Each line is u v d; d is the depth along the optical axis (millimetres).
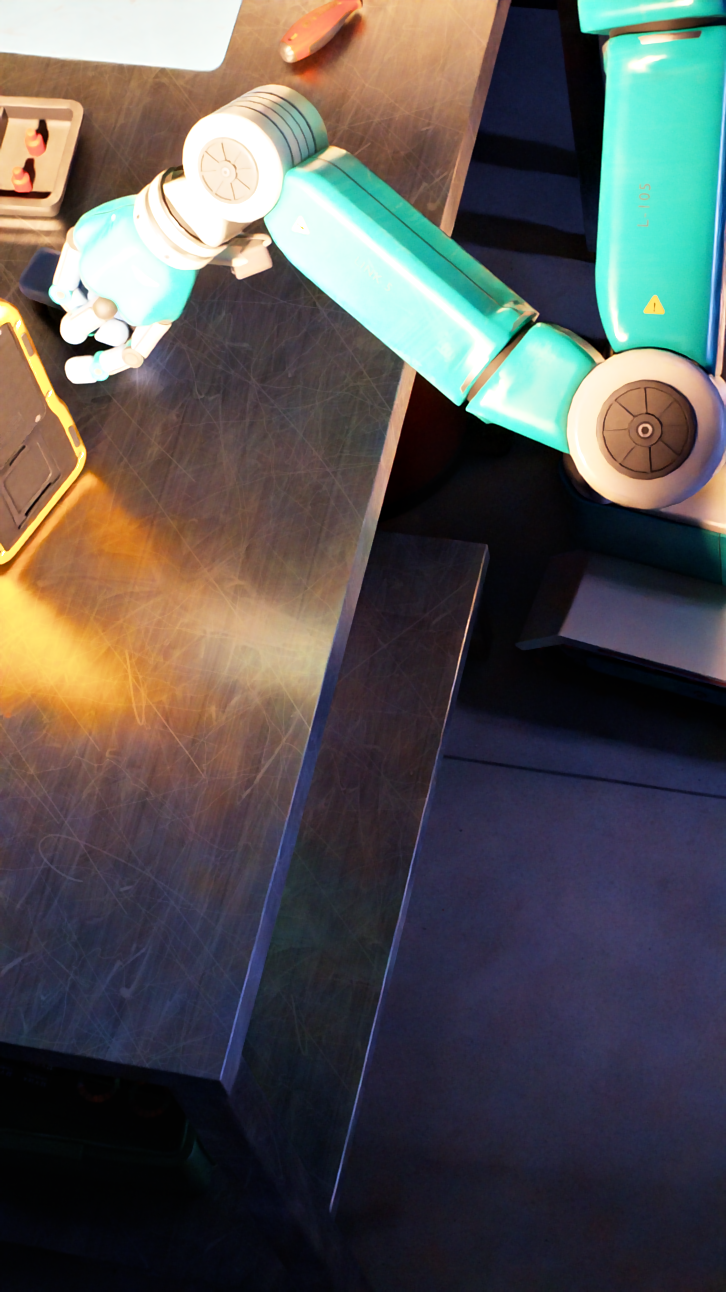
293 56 2067
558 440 1597
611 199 1569
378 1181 2580
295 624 1858
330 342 1961
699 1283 2495
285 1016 2456
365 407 1931
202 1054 1725
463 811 2744
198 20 2114
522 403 1596
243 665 1849
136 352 1757
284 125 1614
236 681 1844
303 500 1903
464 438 2916
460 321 1595
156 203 1659
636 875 2687
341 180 1612
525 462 2922
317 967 2473
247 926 1761
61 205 2047
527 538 2879
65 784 1826
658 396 1568
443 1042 2635
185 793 1811
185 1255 2367
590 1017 2626
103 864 1795
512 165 3106
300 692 1834
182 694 1846
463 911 2695
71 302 1743
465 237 3069
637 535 2645
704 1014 2612
